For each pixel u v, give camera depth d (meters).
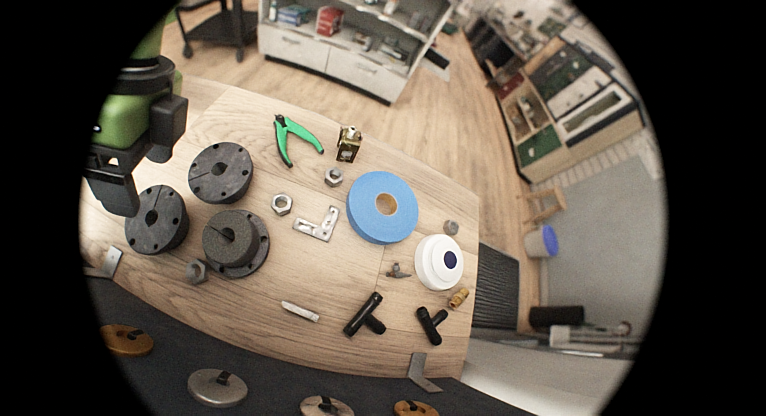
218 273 0.216
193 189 0.190
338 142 0.335
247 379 0.133
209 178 0.203
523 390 0.184
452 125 1.704
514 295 1.331
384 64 1.052
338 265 0.285
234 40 0.878
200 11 1.050
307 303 0.252
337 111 1.211
